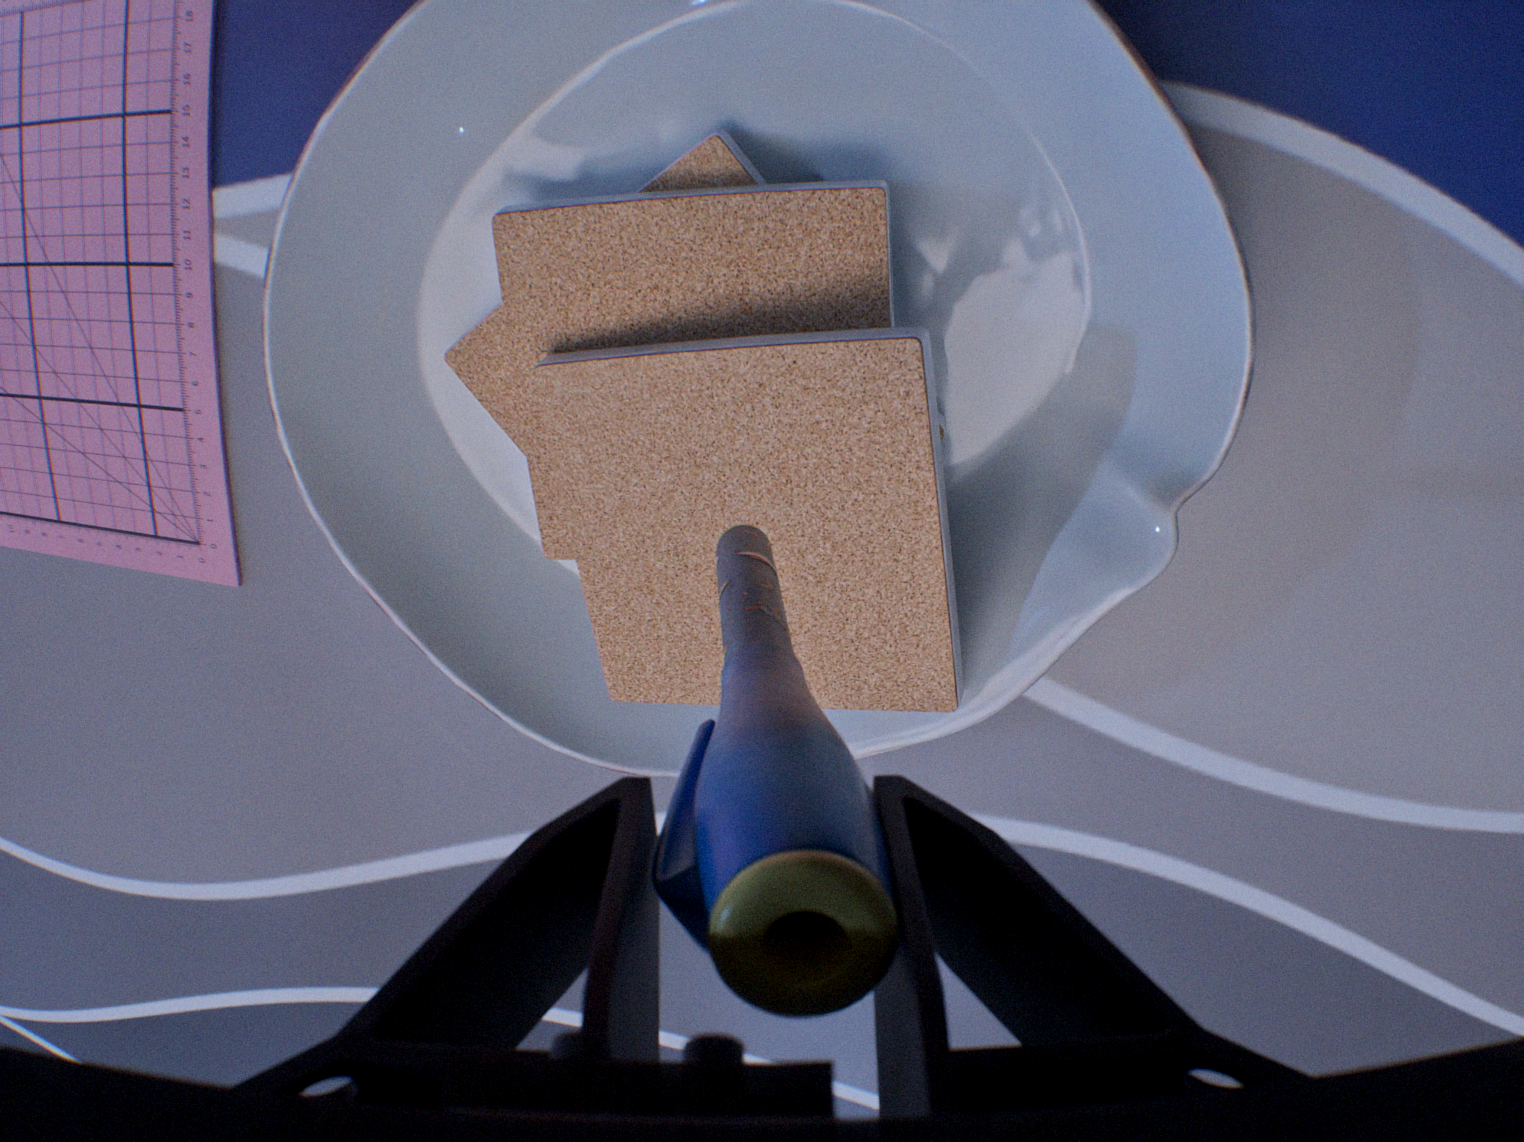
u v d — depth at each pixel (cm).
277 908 45.9
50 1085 5.4
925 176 28.6
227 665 39.1
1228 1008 45.0
